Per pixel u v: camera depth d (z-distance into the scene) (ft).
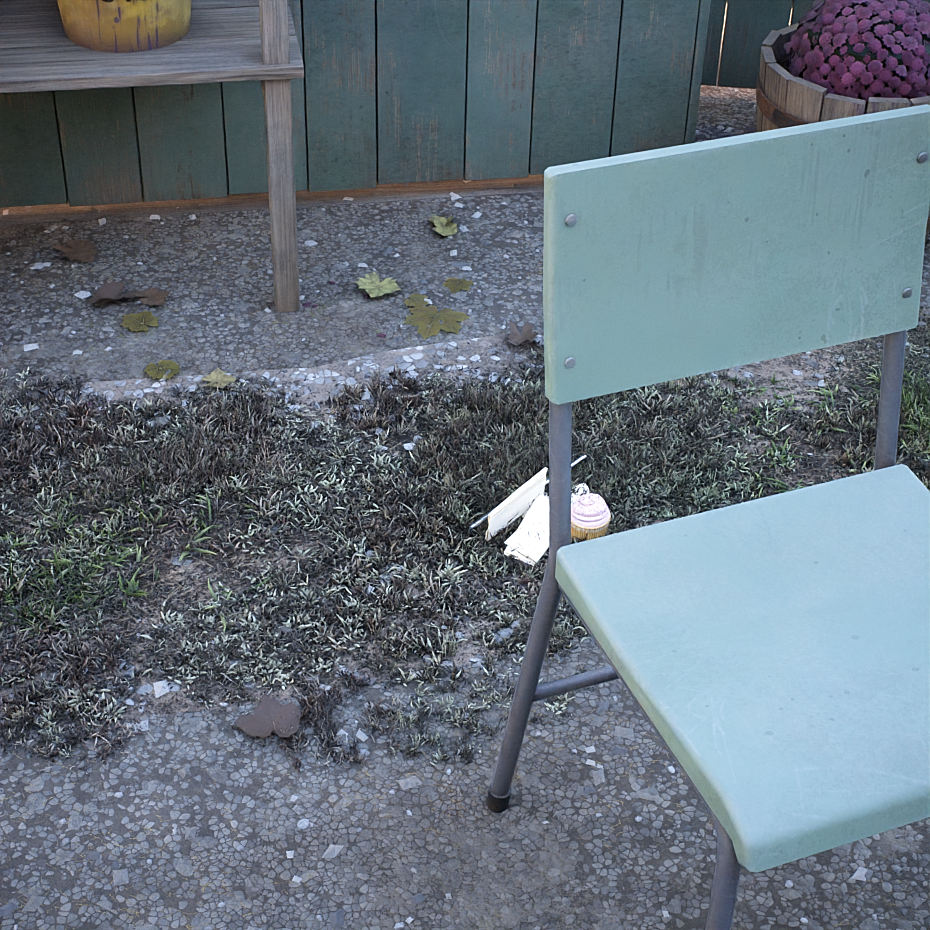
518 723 6.135
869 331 5.585
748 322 5.386
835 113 9.261
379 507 7.970
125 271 9.655
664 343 5.298
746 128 11.335
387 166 10.244
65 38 8.685
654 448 8.394
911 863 6.349
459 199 10.440
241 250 9.876
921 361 9.112
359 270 9.727
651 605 5.299
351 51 9.770
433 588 7.453
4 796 6.504
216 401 8.601
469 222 10.210
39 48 8.577
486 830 6.427
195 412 8.556
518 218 10.265
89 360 8.919
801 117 9.411
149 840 6.349
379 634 7.287
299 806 6.496
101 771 6.618
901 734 4.849
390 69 9.876
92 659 7.111
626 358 5.268
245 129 9.944
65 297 9.415
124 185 10.020
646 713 5.075
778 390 8.855
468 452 8.244
